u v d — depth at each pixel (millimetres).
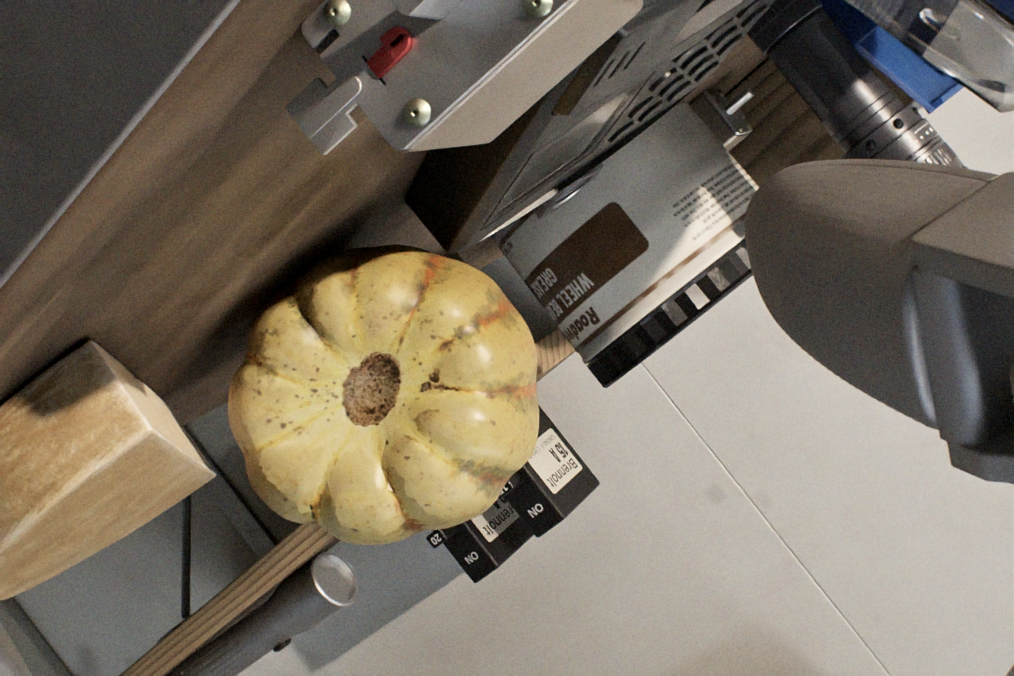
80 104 245
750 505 910
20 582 394
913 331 135
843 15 580
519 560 1000
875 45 602
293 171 334
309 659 1113
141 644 1190
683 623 956
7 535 339
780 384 878
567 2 239
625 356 627
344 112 253
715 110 733
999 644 864
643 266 610
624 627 978
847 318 142
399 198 445
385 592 1060
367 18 249
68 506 345
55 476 332
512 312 436
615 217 611
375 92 251
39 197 255
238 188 315
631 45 325
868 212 140
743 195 628
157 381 436
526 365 426
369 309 410
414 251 433
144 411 342
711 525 926
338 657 1099
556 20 242
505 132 369
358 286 412
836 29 560
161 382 442
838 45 555
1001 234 126
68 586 1209
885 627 893
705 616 947
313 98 254
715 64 469
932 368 137
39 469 332
